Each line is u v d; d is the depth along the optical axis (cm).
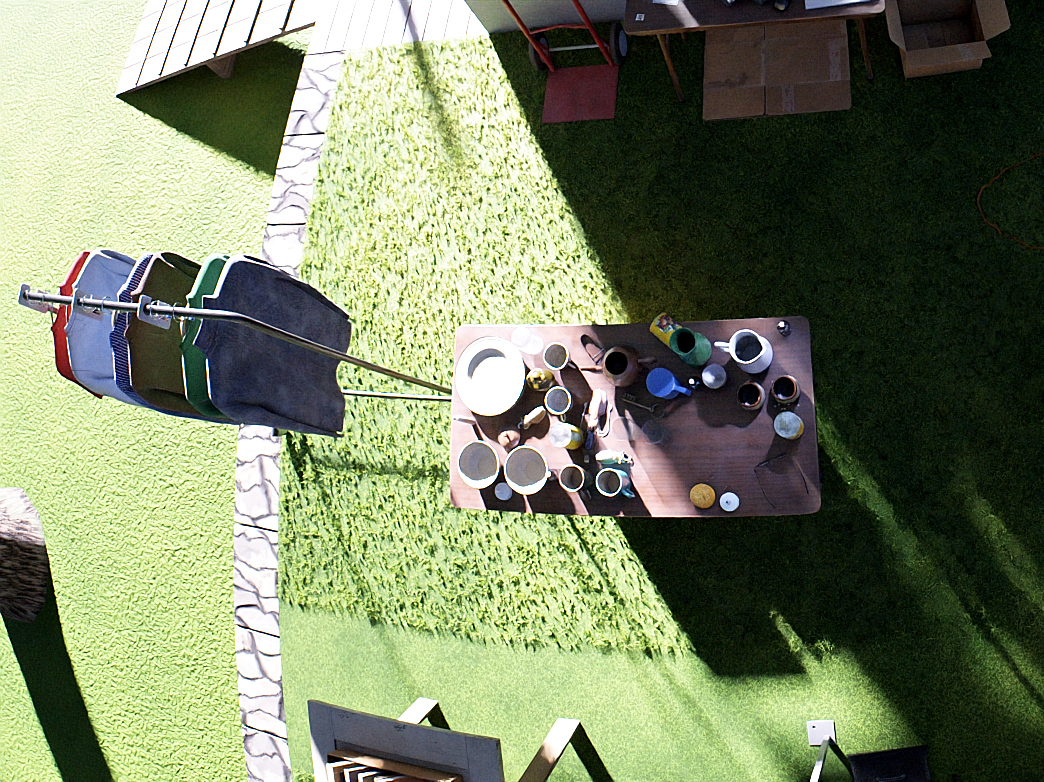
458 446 214.6
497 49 368.3
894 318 312.3
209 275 170.3
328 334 212.2
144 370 154.2
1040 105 360.5
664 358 232.9
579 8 319.4
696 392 228.3
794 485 216.2
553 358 229.3
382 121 346.9
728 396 228.2
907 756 226.3
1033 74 367.1
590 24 331.6
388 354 293.8
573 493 211.0
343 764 147.7
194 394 154.3
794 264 322.9
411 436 277.3
